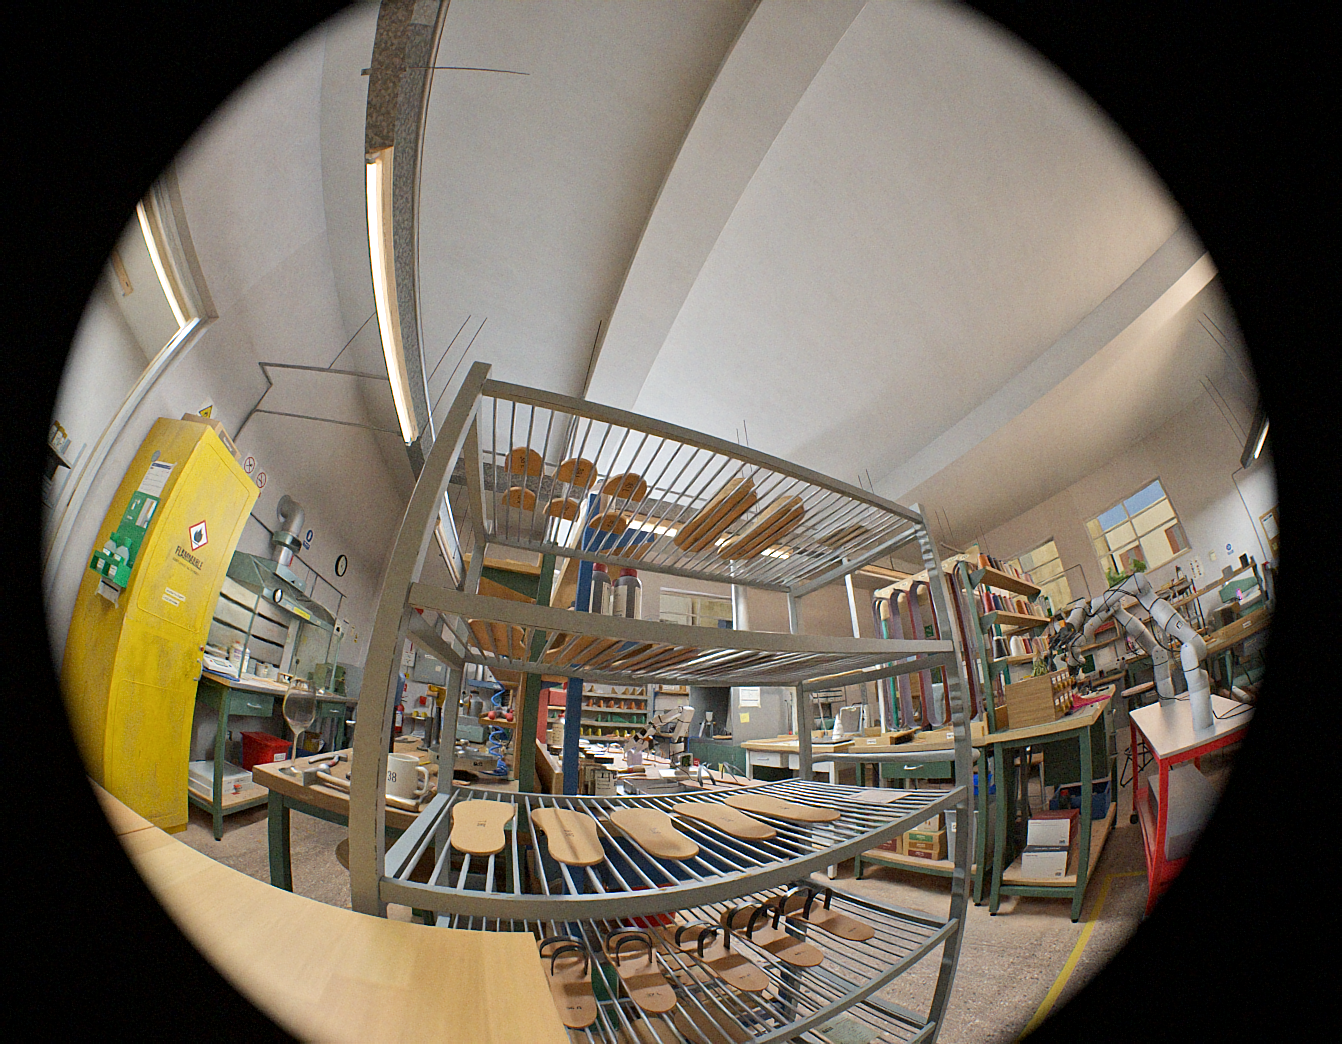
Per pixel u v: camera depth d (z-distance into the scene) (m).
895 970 0.231
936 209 1.461
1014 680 4.288
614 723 4.665
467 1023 0.069
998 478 3.961
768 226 1.857
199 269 0.649
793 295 2.310
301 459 2.261
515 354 2.846
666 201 1.505
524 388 0.409
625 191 1.692
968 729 0.452
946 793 0.440
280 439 1.912
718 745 3.010
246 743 1.258
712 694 3.849
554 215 1.812
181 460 0.769
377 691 0.231
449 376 2.995
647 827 0.436
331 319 2.071
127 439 0.552
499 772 1.142
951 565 1.923
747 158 1.251
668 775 1.143
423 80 0.491
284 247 1.189
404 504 5.045
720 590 6.529
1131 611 2.593
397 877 0.203
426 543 0.310
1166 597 1.282
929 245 1.713
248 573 1.466
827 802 0.530
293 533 2.080
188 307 0.975
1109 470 3.124
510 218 1.792
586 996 0.250
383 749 0.219
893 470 4.070
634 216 1.850
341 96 0.677
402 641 0.268
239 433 1.413
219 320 0.950
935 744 1.377
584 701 4.924
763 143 1.165
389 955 0.101
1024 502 4.400
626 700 5.127
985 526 5.170
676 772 1.153
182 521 0.803
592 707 4.658
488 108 1.093
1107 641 2.776
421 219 1.664
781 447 3.880
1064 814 0.721
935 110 0.866
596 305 2.469
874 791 0.534
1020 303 1.838
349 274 1.879
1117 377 1.975
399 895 0.163
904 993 0.470
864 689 2.481
